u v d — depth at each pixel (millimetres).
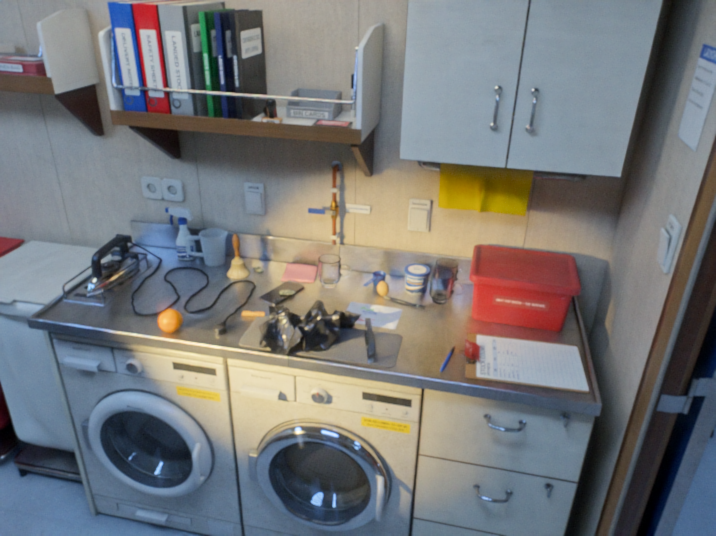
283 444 1819
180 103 1725
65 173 2277
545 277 1795
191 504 2120
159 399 1894
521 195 1838
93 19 1977
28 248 2337
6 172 2335
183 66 1674
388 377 1607
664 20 1627
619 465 1519
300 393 1767
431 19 1476
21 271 2162
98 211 2324
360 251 2125
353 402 1738
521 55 1590
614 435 1647
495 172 1829
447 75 1527
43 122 2196
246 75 1718
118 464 2059
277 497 1942
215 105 1741
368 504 1865
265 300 1941
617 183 1848
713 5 1292
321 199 2092
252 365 1761
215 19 1611
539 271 1831
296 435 1792
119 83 1776
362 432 1789
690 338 1296
